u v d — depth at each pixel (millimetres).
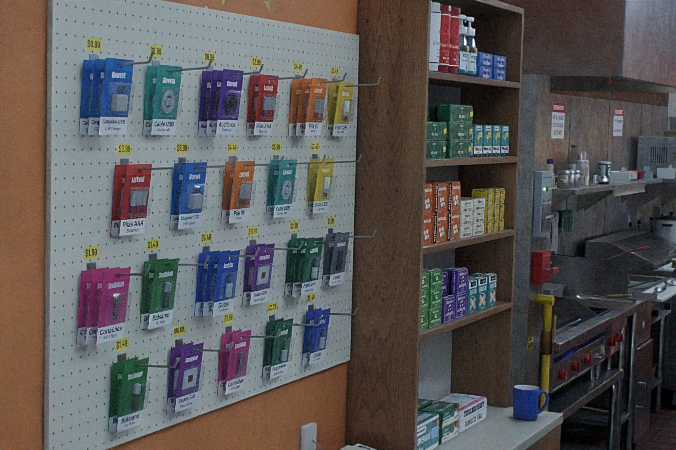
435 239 3548
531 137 5143
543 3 5241
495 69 3919
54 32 2266
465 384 4220
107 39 2409
